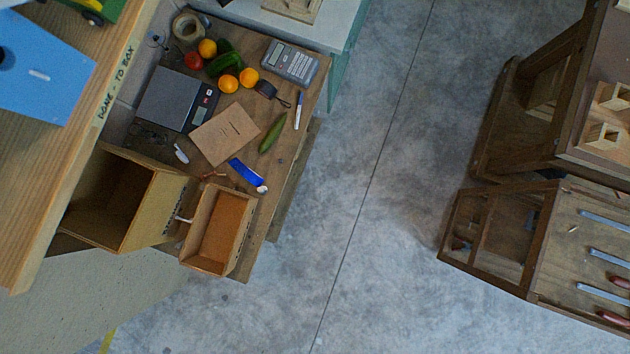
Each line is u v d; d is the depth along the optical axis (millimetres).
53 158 563
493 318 1803
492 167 1663
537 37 1989
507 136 1750
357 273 1846
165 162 1047
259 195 1028
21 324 766
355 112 1956
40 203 554
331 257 1859
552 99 1552
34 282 759
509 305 1809
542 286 1017
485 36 1996
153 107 1023
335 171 1917
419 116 1946
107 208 1029
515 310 1805
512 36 1993
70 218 828
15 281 525
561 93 1256
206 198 925
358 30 1808
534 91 1750
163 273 1483
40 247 546
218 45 1050
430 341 1795
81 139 550
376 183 1904
